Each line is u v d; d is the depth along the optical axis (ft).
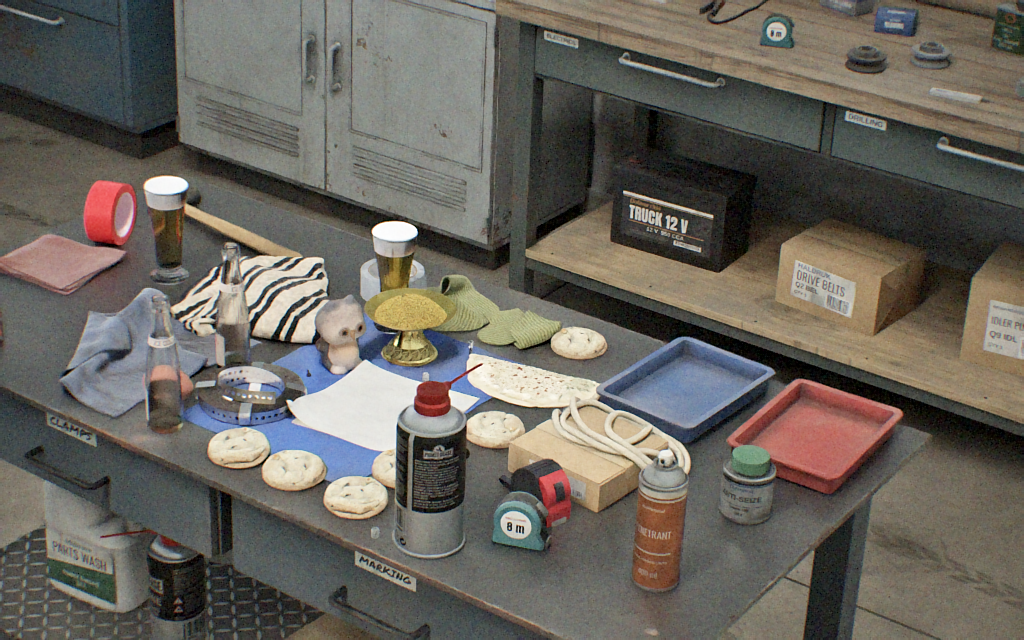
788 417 10.243
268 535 9.640
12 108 21.102
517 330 10.914
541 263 16.924
